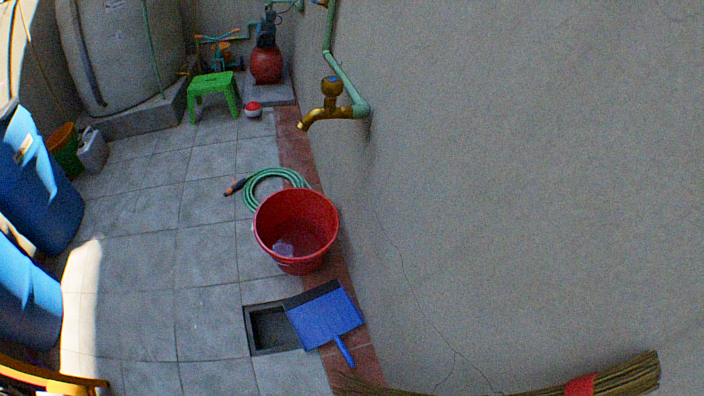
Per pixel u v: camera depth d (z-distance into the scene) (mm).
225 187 1116
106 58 771
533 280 202
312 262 786
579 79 127
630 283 96
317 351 735
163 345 600
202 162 1193
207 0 1438
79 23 482
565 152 159
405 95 396
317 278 917
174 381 528
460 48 252
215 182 1124
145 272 753
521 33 166
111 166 1040
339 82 429
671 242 62
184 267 821
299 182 1174
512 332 226
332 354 737
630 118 91
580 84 128
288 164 1286
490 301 265
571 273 158
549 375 160
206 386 558
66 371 294
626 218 106
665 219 69
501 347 240
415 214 428
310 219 965
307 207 921
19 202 317
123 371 462
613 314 107
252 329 762
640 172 91
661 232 72
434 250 383
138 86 1077
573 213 157
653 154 77
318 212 914
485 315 273
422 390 451
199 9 1472
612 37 82
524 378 194
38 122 558
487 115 241
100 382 348
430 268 399
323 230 945
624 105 94
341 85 433
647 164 84
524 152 203
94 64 735
